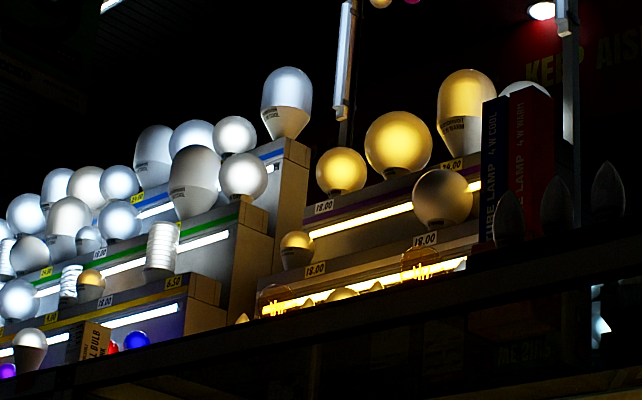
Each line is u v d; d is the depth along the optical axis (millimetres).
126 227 2412
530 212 1405
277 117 2273
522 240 1282
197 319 1975
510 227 1274
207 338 1485
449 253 1698
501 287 1166
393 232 1929
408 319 1252
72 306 2234
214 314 2005
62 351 2206
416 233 1890
